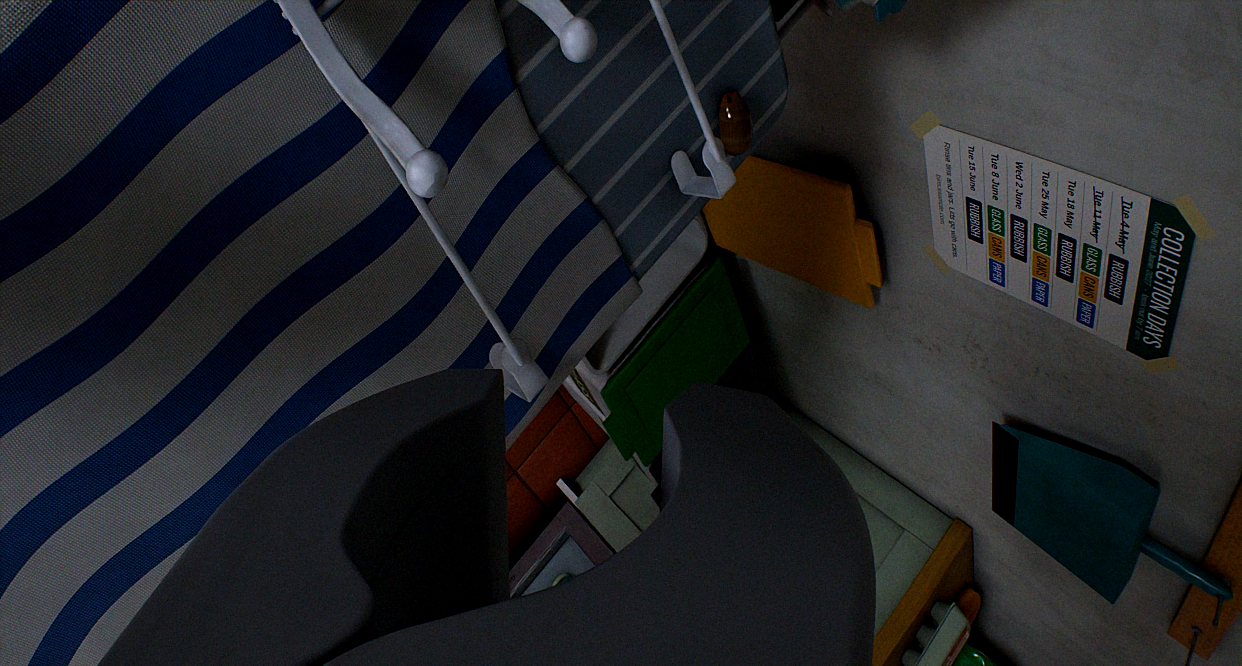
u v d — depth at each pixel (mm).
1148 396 769
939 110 759
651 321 1267
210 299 364
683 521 80
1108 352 780
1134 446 840
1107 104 592
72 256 315
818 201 968
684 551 75
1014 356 927
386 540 93
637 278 561
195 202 344
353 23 362
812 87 901
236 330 378
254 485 84
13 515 332
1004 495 1051
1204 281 617
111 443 355
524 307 499
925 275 971
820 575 72
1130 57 546
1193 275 623
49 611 358
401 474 97
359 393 440
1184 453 774
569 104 465
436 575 110
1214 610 868
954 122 753
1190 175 566
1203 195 566
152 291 344
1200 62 499
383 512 92
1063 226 719
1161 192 600
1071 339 818
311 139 369
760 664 61
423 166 313
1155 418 780
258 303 382
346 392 434
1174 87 530
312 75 359
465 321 471
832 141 941
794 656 62
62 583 359
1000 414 1041
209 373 376
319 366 417
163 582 67
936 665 1312
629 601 68
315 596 67
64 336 324
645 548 75
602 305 544
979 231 828
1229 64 481
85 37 290
